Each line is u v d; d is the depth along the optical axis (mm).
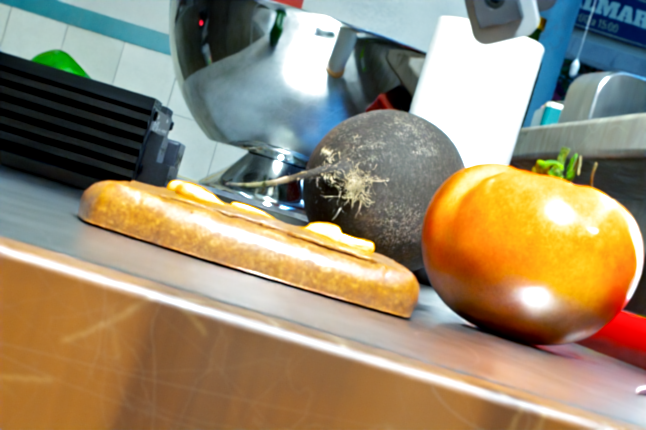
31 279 297
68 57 1394
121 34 3875
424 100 1393
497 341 497
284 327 303
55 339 298
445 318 547
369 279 451
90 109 730
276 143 1781
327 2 3903
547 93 3943
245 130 1785
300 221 848
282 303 368
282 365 301
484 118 1371
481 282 518
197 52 1778
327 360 302
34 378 299
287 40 1708
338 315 386
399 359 308
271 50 1717
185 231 444
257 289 392
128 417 300
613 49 12856
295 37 1706
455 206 530
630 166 1336
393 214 735
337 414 303
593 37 12867
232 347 300
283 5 1688
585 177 1627
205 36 1761
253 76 1736
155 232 446
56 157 730
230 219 449
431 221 539
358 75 1723
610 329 608
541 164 534
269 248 445
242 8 1721
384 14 3913
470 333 495
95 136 727
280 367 301
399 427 304
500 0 492
